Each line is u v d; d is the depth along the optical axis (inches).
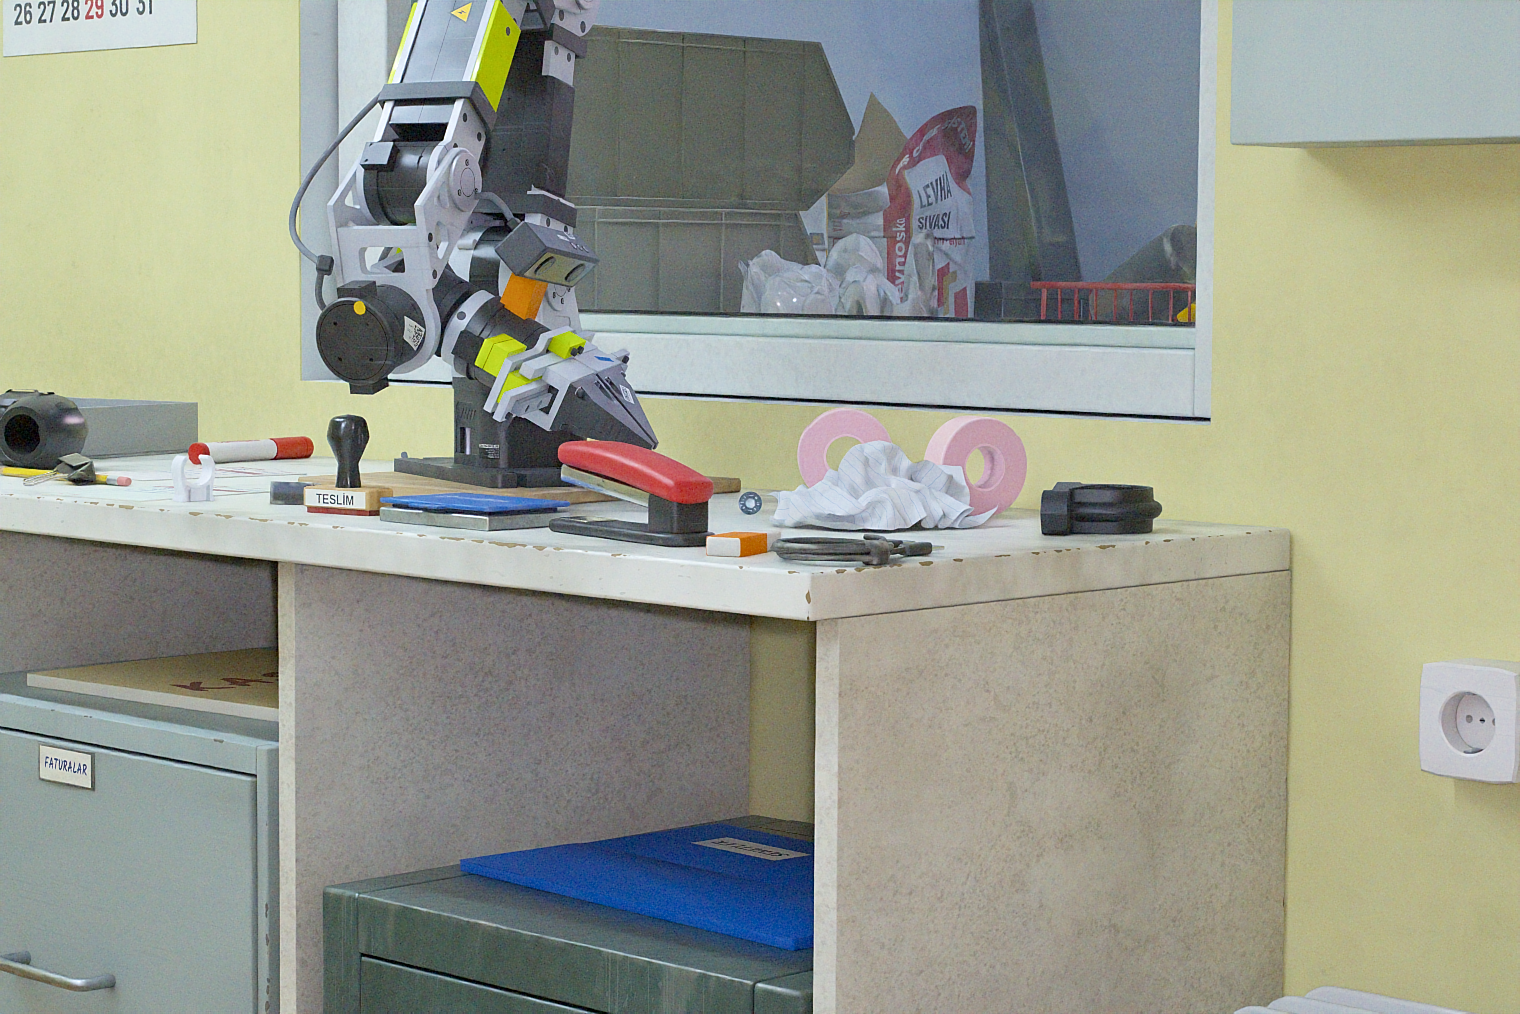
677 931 80.87
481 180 89.71
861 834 73.26
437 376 110.88
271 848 87.53
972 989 76.38
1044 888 78.09
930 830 74.96
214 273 116.98
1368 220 82.58
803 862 88.76
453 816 90.59
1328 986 80.64
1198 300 88.29
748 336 101.91
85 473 98.03
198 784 89.19
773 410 97.68
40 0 123.73
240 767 88.06
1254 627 83.63
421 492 91.82
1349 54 78.97
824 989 73.18
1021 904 77.50
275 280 114.49
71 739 93.76
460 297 89.54
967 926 76.11
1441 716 80.02
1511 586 80.20
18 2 124.78
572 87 94.79
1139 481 88.13
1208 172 87.84
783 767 98.14
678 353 102.57
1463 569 81.14
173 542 88.16
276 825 87.61
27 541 103.55
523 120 94.04
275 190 114.23
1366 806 83.52
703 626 97.21
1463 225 80.64
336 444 86.60
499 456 93.73
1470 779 79.54
